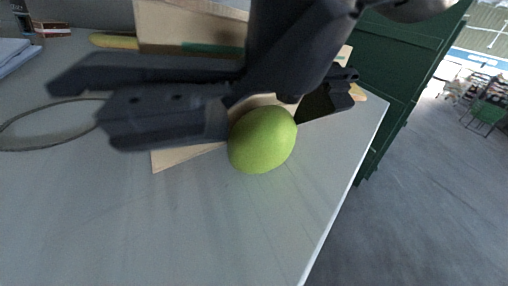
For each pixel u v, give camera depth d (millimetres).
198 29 92
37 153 101
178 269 77
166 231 87
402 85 713
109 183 99
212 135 75
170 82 63
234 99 71
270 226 103
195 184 112
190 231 90
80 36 253
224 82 76
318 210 122
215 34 100
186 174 117
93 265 71
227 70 71
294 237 102
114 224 84
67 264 69
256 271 84
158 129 56
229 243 91
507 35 9530
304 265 92
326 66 70
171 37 84
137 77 56
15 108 122
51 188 89
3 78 143
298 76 64
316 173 152
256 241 95
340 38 59
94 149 113
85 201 88
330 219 119
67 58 194
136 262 75
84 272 69
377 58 788
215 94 64
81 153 108
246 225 100
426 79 691
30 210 80
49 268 67
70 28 267
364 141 227
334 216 122
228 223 98
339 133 226
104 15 300
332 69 120
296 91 72
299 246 99
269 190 124
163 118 53
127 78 55
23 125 113
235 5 483
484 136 2549
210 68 67
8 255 67
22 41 177
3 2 226
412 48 678
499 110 2429
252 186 123
